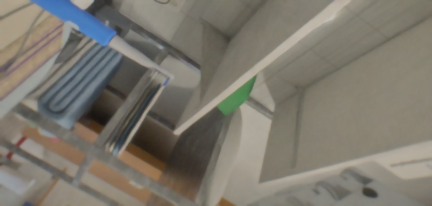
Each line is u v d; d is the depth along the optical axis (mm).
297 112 880
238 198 1962
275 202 124
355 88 723
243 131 1317
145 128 1707
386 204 95
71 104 823
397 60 652
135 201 4048
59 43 576
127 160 1501
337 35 771
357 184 109
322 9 379
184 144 1303
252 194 1817
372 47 758
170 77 313
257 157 1444
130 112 963
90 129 1379
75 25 294
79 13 297
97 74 917
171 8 915
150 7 959
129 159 1476
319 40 804
